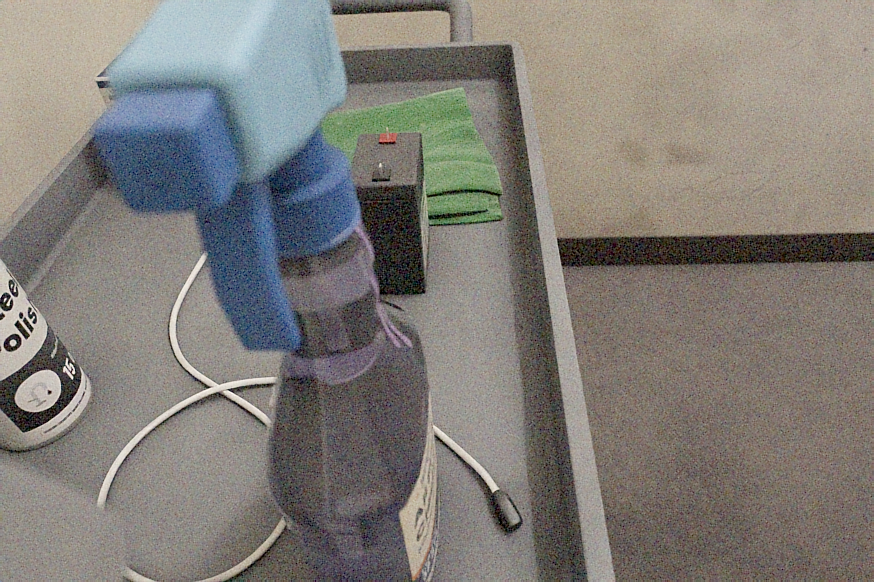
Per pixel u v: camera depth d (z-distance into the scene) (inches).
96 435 14.90
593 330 57.90
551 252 16.30
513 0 45.97
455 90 24.54
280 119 4.62
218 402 15.46
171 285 18.86
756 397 51.34
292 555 12.48
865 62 48.27
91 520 2.87
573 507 11.58
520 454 13.93
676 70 49.38
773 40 47.35
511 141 24.12
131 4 31.56
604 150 54.85
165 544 12.78
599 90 50.83
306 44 5.38
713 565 41.49
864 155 54.23
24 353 13.34
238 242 4.83
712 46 47.88
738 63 48.77
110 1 29.68
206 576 12.25
